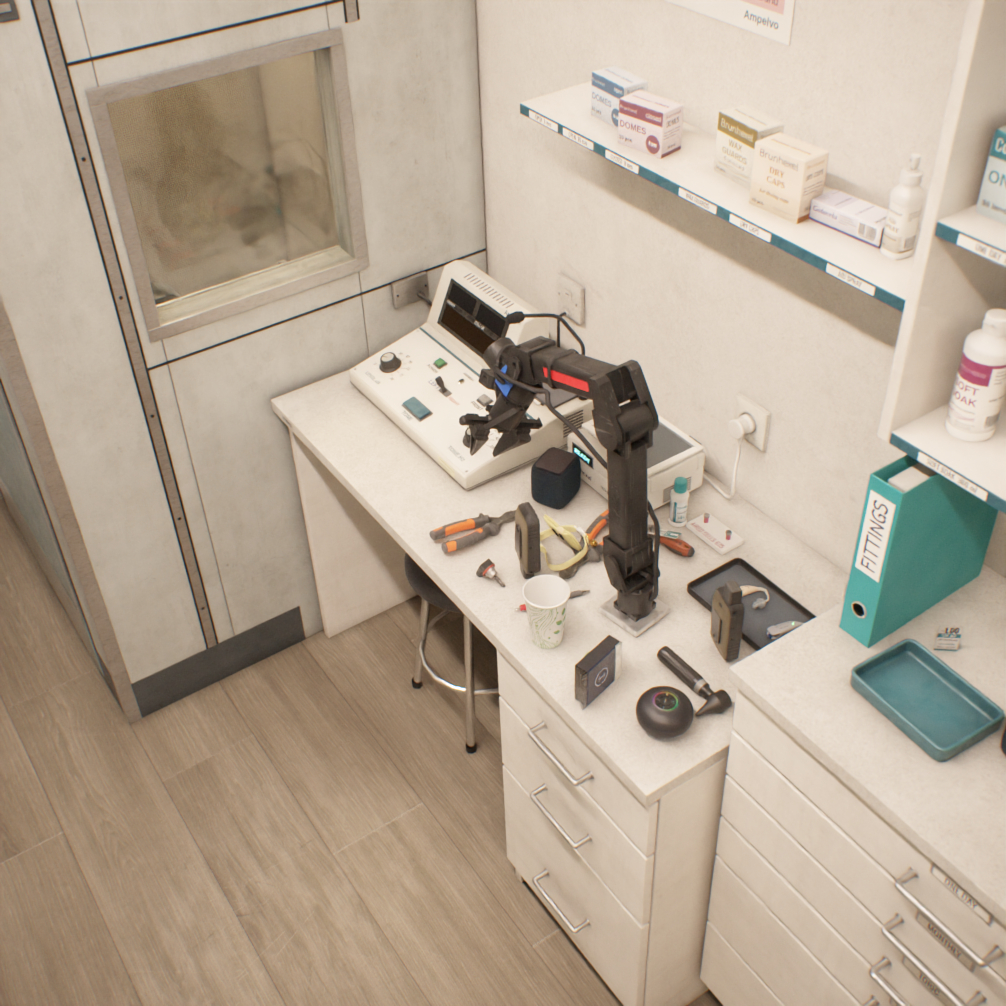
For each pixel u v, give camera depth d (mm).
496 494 2367
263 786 2773
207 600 2874
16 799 2780
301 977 2407
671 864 1969
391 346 2686
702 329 2237
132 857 2643
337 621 3117
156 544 2706
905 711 1641
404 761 2809
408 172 2576
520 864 2444
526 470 2422
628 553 1983
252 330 2558
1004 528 1805
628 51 2120
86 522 2572
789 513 2225
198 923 2511
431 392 2545
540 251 2615
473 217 2735
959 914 1515
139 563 2706
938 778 1559
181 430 2587
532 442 2403
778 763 1736
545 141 2441
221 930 2496
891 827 1564
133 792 2778
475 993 2364
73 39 2063
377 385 2602
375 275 2664
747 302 2101
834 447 2053
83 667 3092
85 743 2898
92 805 2756
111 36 2095
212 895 2560
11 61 2027
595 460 2303
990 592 1815
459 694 2961
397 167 2554
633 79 2017
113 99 2147
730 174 1870
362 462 2468
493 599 2138
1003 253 1342
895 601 1712
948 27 1571
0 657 3134
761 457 2232
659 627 2066
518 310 2494
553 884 2322
